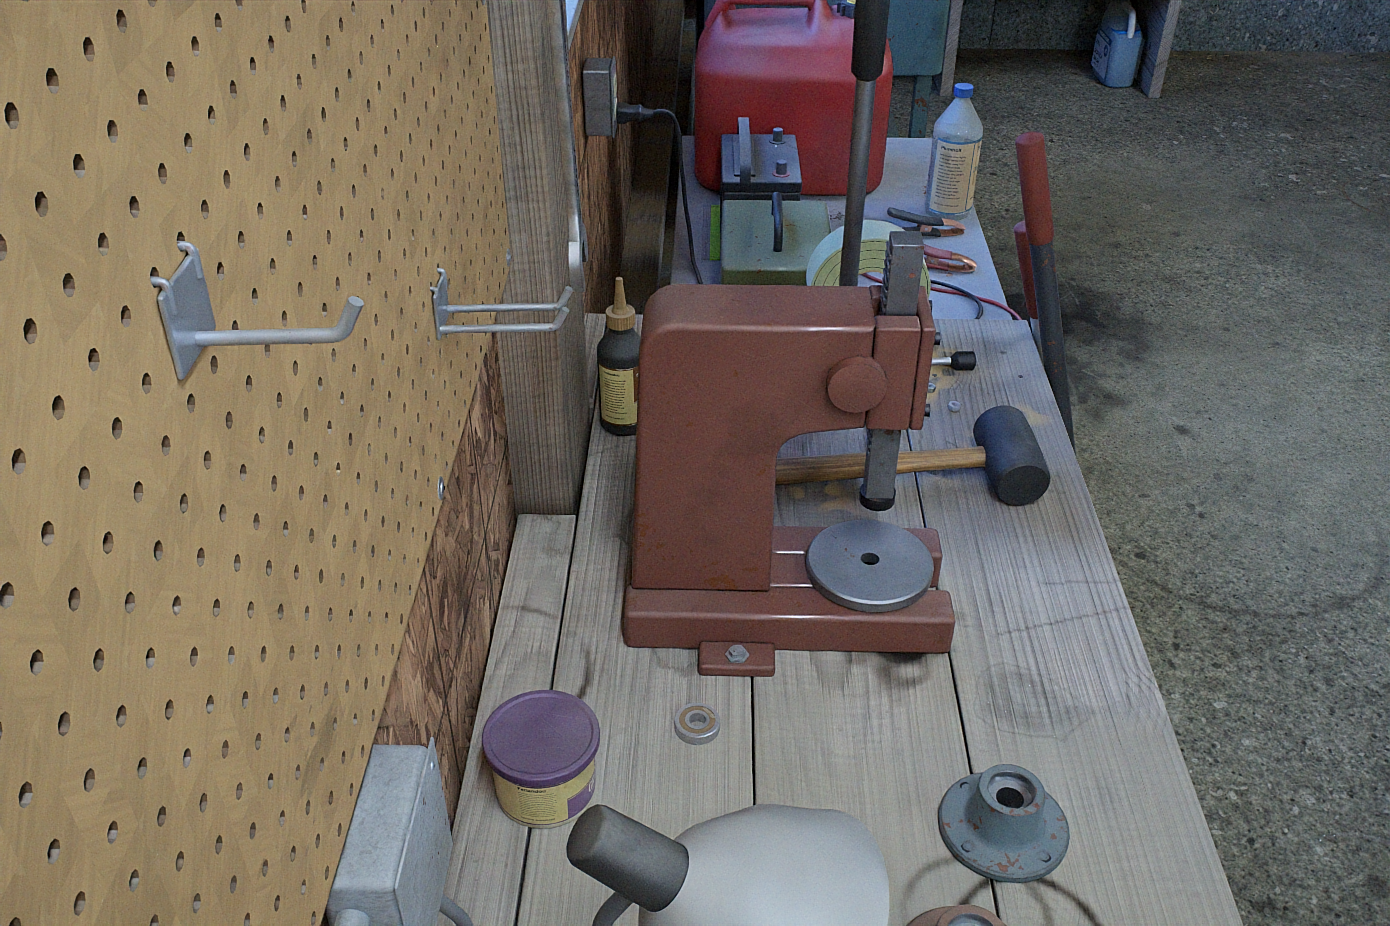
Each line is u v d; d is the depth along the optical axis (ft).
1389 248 11.429
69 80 1.199
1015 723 3.677
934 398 5.000
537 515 4.425
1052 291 4.943
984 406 4.956
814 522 4.394
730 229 6.434
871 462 3.669
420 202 2.610
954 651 3.906
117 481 1.308
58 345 1.186
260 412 1.714
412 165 2.537
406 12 2.469
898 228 5.144
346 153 2.089
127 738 1.340
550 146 3.728
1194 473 8.801
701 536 3.756
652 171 10.327
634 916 3.178
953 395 5.016
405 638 2.883
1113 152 13.100
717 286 3.481
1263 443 9.080
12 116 1.113
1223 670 7.326
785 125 7.635
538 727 3.371
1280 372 9.814
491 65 3.386
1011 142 13.303
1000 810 3.232
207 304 1.508
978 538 4.329
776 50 7.440
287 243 1.811
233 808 1.641
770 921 2.239
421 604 3.035
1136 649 3.912
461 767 3.554
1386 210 12.036
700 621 3.828
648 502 3.683
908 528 4.138
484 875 3.271
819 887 2.278
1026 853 3.282
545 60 3.593
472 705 3.703
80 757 1.241
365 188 2.204
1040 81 14.687
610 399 4.701
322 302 1.975
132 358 1.337
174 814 1.460
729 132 7.679
